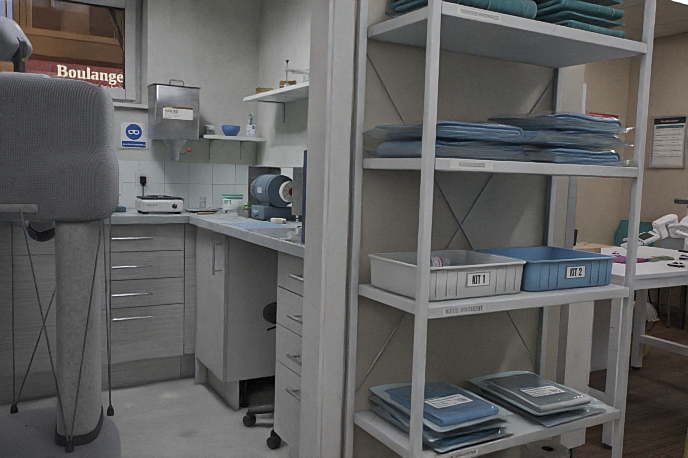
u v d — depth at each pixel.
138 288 3.199
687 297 5.366
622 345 1.793
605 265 1.767
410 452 1.444
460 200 1.857
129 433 2.703
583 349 2.444
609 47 1.643
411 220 1.775
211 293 3.069
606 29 1.635
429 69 1.357
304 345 1.739
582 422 1.722
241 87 3.971
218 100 3.905
